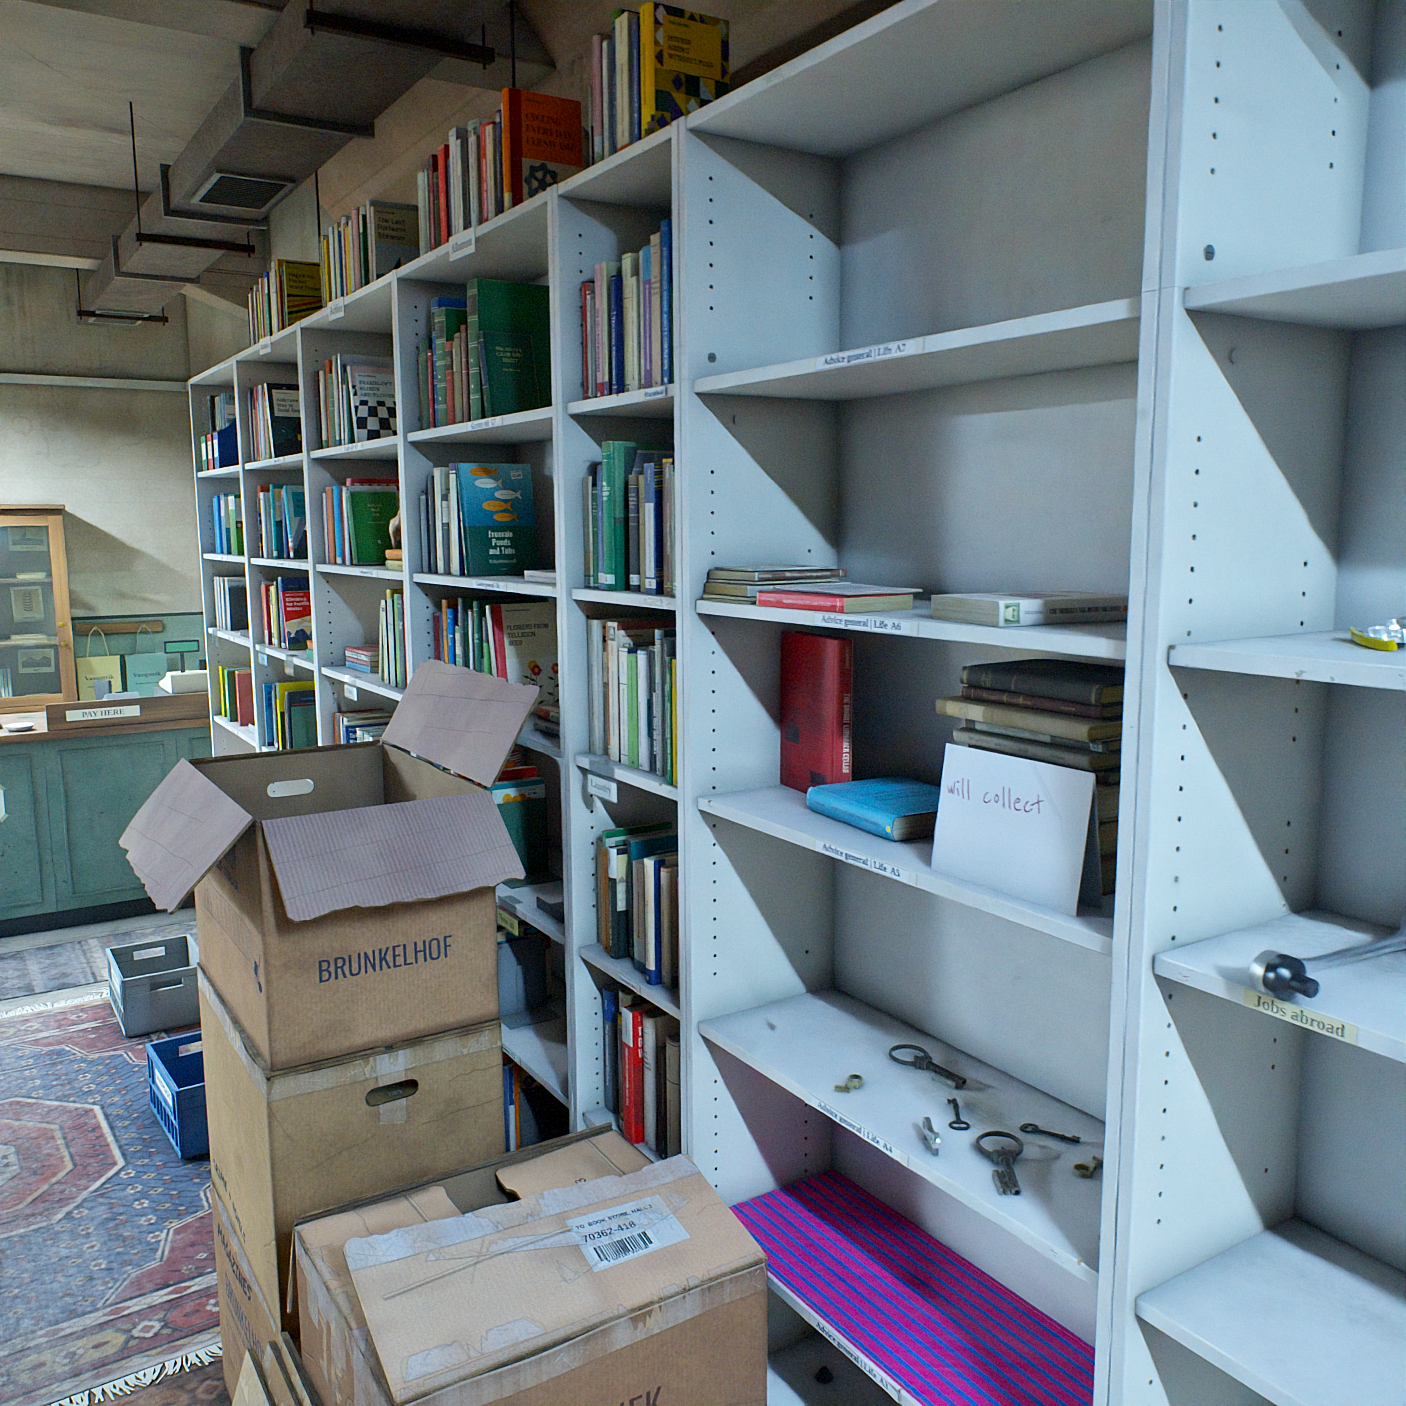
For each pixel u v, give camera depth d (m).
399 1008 2.098
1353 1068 1.268
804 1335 2.069
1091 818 1.266
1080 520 1.505
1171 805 1.140
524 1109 2.621
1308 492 1.197
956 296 1.648
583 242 2.048
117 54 3.956
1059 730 1.322
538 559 2.672
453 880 1.972
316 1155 2.045
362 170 4.424
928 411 1.712
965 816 1.392
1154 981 1.159
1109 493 1.465
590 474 2.106
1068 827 1.272
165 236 4.498
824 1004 1.932
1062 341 1.256
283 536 3.947
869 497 1.832
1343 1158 1.285
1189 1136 1.219
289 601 3.950
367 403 3.156
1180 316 1.065
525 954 2.699
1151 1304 1.190
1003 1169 1.439
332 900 1.873
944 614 1.383
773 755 1.888
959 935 1.748
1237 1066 1.249
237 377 4.030
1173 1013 1.181
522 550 2.652
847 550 1.886
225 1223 2.457
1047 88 1.492
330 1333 1.652
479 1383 1.473
